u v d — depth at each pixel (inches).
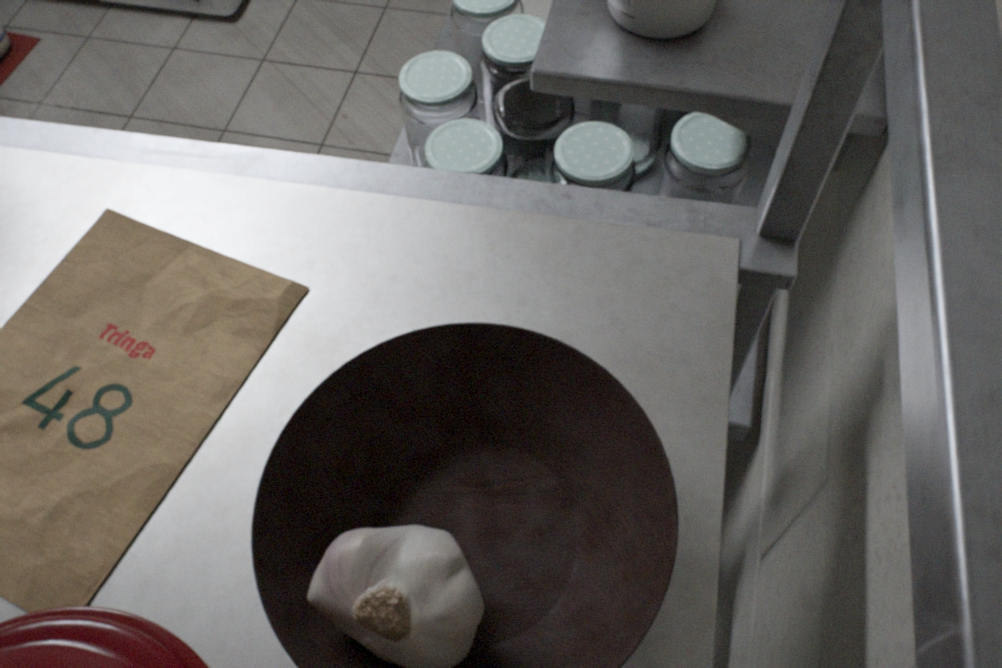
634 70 23.51
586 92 23.89
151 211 19.45
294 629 12.72
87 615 10.18
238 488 15.75
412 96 36.06
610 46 24.08
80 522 15.50
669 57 23.72
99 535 15.33
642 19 23.56
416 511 15.23
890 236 20.83
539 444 15.60
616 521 14.29
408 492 15.43
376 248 18.55
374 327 17.47
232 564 14.99
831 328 25.42
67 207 19.64
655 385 16.44
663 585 12.49
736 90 22.91
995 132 8.21
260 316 17.68
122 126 92.60
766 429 33.23
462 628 12.19
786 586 25.28
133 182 19.95
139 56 98.52
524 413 15.60
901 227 8.46
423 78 36.59
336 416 14.88
